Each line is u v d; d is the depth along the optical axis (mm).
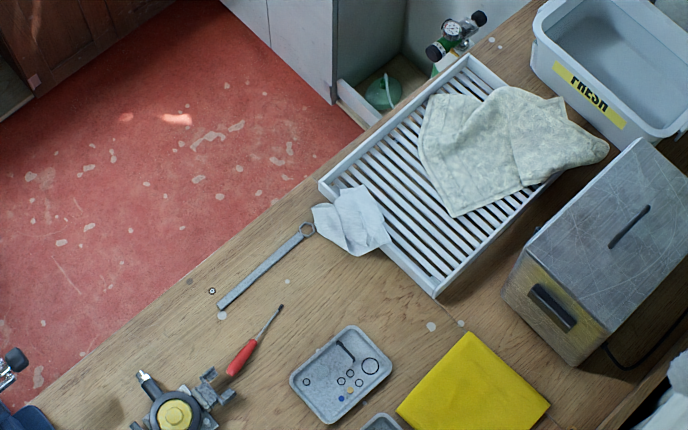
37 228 2376
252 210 2399
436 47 1938
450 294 1376
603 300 1152
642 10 1460
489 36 1574
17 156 2467
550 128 1409
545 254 1178
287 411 1301
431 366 1329
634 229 1193
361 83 2483
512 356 1335
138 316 1360
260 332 1343
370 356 1332
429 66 2444
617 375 1321
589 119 1488
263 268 1388
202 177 2439
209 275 1388
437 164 1439
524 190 1426
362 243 1366
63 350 2237
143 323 1356
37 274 2322
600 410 1299
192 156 2465
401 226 1399
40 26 2267
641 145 1247
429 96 1494
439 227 1401
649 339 1344
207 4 2680
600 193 1215
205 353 1337
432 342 1344
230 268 1393
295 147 2477
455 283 1383
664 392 1268
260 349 1340
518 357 1334
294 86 2558
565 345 1275
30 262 2336
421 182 1431
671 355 1262
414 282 1384
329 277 1387
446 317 1361
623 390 1311
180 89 2555
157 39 2628
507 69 1545
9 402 2179
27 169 2450
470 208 1408
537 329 1322
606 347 1297
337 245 1409
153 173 2444
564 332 1211
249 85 2560
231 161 2459
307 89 2554
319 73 2380
